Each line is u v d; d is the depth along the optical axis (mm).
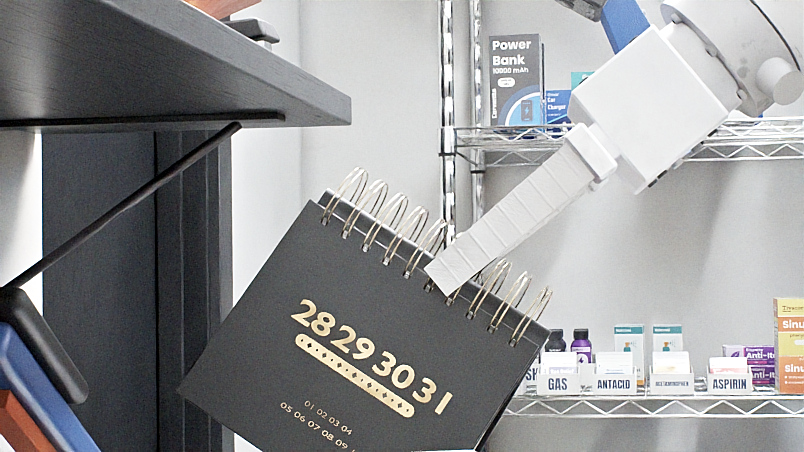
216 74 845
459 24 2846
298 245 775
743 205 2753
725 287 2754
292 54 2826
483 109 2811
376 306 765
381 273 770
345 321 764
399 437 748
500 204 745
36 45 732
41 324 850
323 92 1047
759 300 2743
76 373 900
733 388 2334
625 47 741
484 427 747
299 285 770
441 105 2382
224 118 1046
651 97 738
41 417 876
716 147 2764
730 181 2758
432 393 753
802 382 2324
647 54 739
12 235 1137
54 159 1970
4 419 851
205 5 884
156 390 2253
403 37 2862
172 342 2250
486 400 751
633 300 2779
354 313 765
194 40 751
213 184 2269
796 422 2727
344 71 2878
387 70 2865
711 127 735
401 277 769
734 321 2749
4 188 1125
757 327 2743
